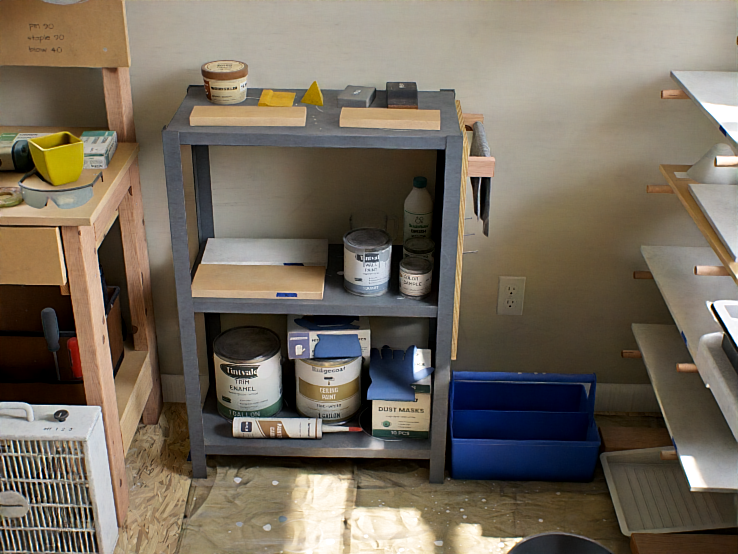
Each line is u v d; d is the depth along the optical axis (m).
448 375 2.294
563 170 2.415
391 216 2.482
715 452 2.062
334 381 2.420
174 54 2.300
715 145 2.215
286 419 2.423
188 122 2.088
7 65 2.176
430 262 2.246
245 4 2.243
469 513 2.350
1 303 2.446
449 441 2.469
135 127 2.385
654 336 2.473
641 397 2.704
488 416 2.509
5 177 2.078
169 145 2.044
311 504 2.372
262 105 2.187
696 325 2.089
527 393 2.621
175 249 2.156
